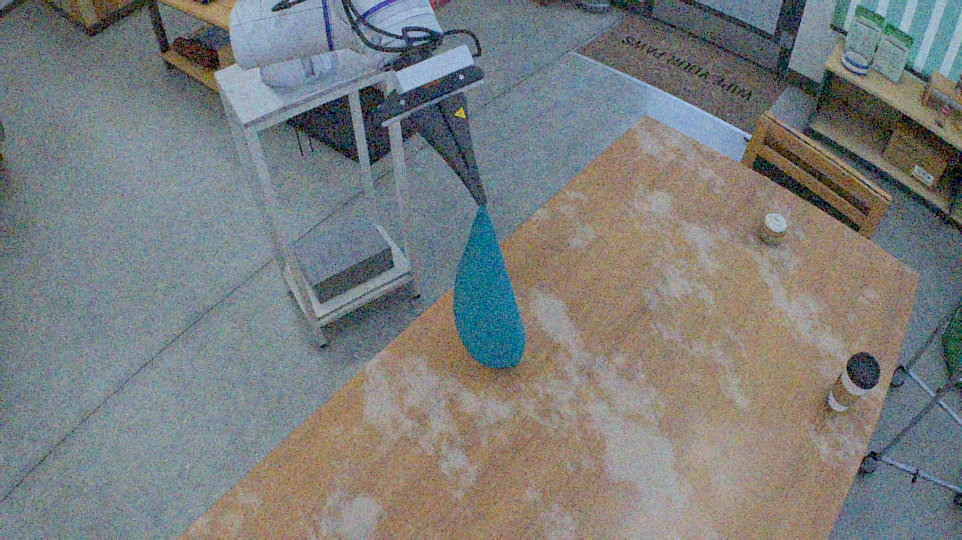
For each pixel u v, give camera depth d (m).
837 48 2.564
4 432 1.752
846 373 0.810
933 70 2.272
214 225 2.403
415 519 0.789
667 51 3.240
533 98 2.911
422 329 0.986
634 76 3.050
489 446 0.859
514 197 2.469
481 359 0.909
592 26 3.414
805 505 0.772
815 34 2.784
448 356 0.954
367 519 0.788
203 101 3.008
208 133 2.815
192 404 1.881
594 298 1.021
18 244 2.379
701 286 1.035
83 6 3.574
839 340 0.954
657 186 1.195
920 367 1.907
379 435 0.870
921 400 1.817
